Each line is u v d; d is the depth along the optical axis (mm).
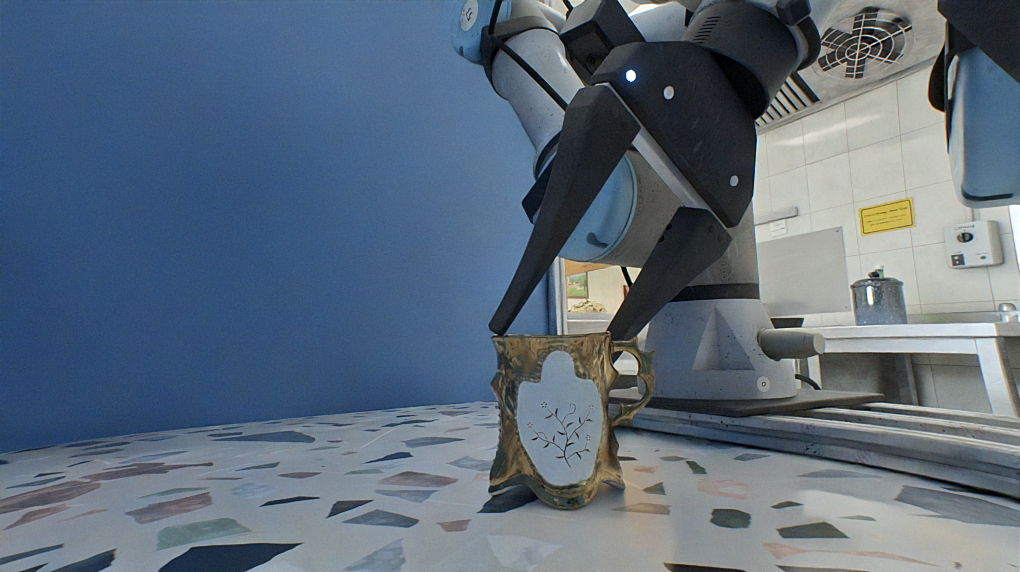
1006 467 274
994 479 276
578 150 256
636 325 300
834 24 2401
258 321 625
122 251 570
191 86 621
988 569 190
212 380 595
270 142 655
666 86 268
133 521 254
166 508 270
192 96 620
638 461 334
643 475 298
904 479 290
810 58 298
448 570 177
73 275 550
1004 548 210
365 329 685
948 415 400
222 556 200
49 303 540
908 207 2461
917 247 2430
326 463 358
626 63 258
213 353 599
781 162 2961
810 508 236
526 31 495
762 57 277
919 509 242
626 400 456
